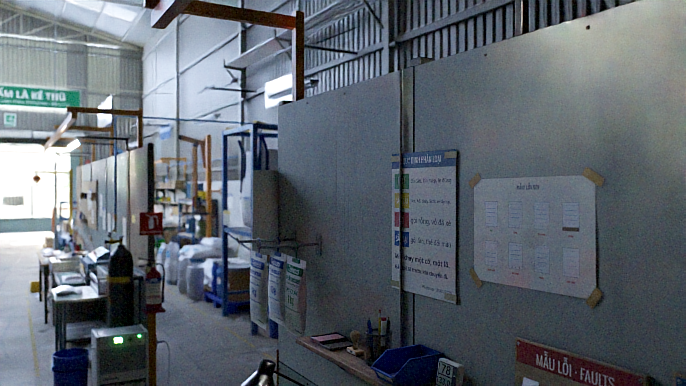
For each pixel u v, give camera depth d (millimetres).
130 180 5765
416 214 1699
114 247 6686
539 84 1306
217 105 12451
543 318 1299
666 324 1052
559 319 1261
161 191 16460
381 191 1865
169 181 14824
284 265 2334
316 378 2267
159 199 15973
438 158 1611
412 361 1536
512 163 1378
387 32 6651
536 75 1313
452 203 1561
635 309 1106
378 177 1879
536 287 1314
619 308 1135
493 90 1431
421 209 1678
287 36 8597
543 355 1283
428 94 1653
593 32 1183
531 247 1327
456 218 1552
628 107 1117
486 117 1452
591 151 1189
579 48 1213
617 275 1139
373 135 1904
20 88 17684
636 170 1103
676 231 1036
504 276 1399
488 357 1449
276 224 2586
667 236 1051
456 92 1549
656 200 1069
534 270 1319
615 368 1129
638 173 1099
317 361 2259
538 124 1309
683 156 1025
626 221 1122
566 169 1243
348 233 2048
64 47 18352
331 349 1872
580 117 1212
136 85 19487
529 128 1332
